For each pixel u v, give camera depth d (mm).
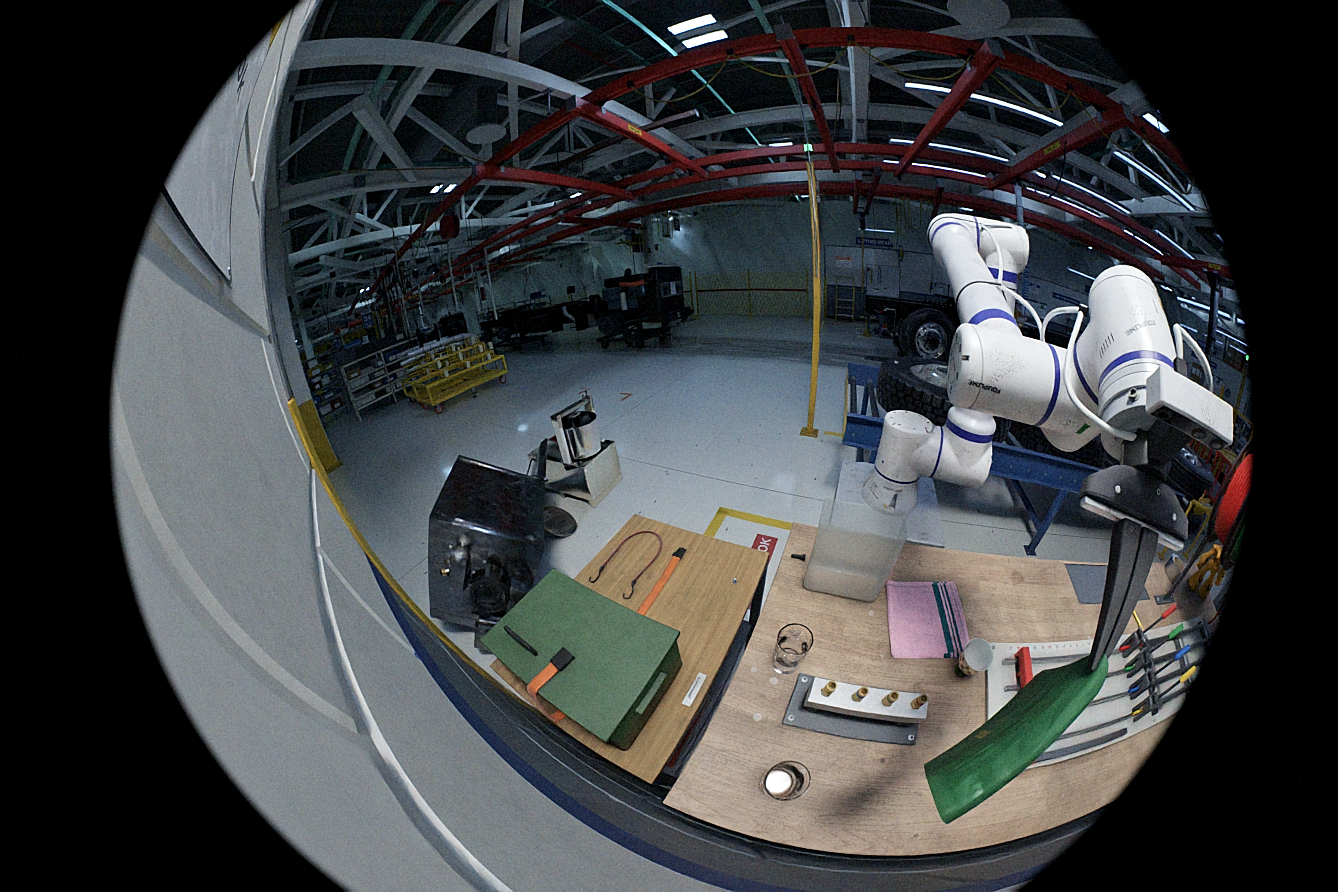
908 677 364
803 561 669
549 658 501
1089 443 849
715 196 7050
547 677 458
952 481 710
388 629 189
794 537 741
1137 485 59
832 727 323
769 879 69
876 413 1828
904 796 174
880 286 8859
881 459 846
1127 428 76
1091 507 93
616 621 588
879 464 859
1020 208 2035
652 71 1802
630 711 426
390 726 61
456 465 1311
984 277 305
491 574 1133
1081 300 4581
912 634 435
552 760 243
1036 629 307
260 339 134
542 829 65
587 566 951
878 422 1563
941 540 702
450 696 186
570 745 503
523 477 1536
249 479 62
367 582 232
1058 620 287
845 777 242
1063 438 199
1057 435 207
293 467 160
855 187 4702
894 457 794
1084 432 164
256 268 116
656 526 1107
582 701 423
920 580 544
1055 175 1692
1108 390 96
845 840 142
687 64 1672
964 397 259
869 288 9082
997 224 392
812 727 332
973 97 1308
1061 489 997
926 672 358
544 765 198
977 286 302
